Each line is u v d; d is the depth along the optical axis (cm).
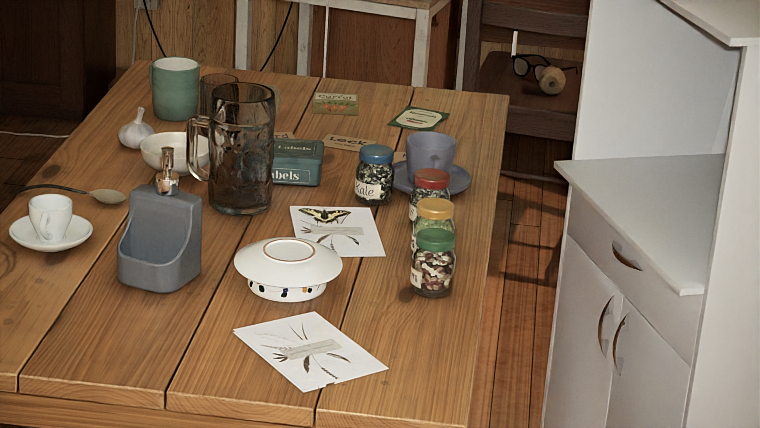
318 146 255.5
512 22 373.0
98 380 191.5
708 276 239.5
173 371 194.8
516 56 403.6
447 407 190.7
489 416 334.2
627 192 274.9
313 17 430.8
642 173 283.8
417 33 356.3
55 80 473.6
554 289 393.9
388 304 215.4
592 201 271.0
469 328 210.3
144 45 506.4
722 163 291.1
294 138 271.8
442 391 194.2
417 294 218.9
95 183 248.3
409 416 188.2
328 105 288.4
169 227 215.6
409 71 434.4
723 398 249.2
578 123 285.3
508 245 417.2
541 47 491.1
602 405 281.3
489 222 243.7
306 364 197.7
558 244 419.7
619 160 289.2
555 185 458.7
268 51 502.2
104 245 227.3
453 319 212.4
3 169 443.8
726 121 293.6
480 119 287.5
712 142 294.6
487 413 335.3
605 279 277.2
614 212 266.1
